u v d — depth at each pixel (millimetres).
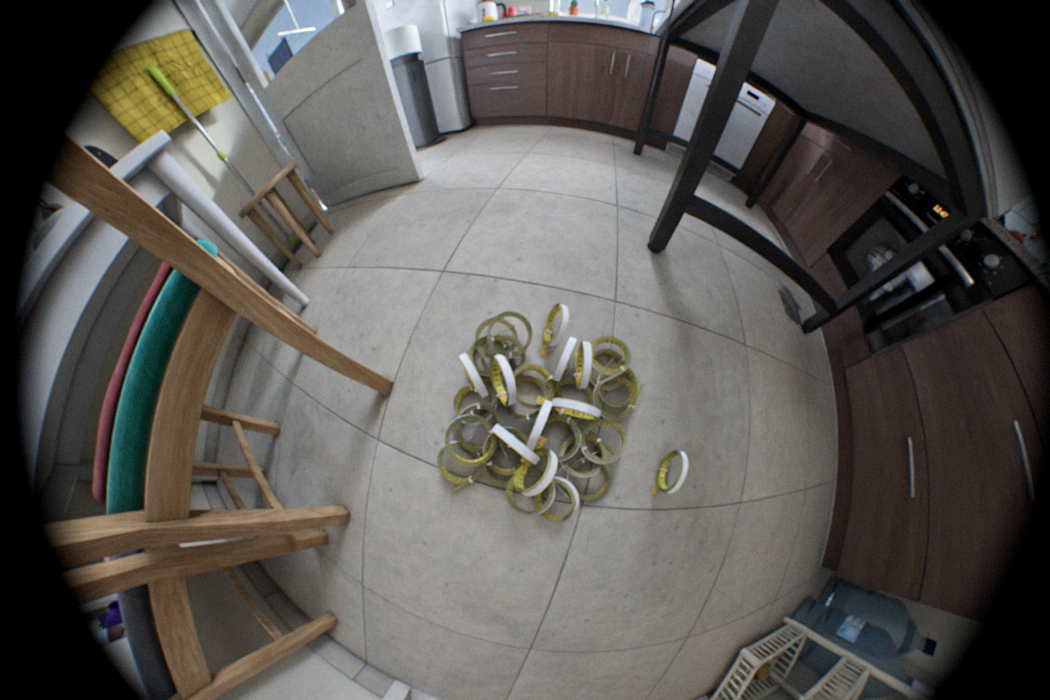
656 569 306
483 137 1026
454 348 486
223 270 66
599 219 645
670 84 507
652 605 262
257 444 351
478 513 368
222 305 78
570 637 238
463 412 374
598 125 1021
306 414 415
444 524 355
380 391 417
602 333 500
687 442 412
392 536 330
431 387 455
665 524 348
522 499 381
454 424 341
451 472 397
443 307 523
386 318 516
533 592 299
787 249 737
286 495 313
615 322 510
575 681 155
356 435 409
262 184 320
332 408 428
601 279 553
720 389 452
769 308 553
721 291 561
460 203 685
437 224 643
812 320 462
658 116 766
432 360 476
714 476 378
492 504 376
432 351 483
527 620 265
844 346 351
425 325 506
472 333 498
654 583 290
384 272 574
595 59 500
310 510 236
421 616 245
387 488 373
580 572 318
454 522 358
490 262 571
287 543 168
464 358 373
